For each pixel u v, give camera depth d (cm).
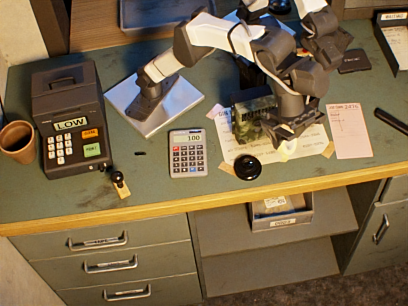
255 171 142.3
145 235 152.0
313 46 134.1
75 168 143.1
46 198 143.1
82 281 174.8
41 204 142.1
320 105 156.1
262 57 105.4
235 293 212.7
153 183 144.3
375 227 174.8
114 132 154.3
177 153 147.0
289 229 181.8
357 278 222.9
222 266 218.8
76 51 173.8
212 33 113.4
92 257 159.7
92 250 155.6
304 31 131.8
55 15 158.2
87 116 145.4
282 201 185.0
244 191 141.5
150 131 151.8
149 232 150.8
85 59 171.4
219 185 142.9
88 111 143.8
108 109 159.1
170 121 154.4
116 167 147.6
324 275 213.8
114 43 174.7
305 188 143.3
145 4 184.4
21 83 167.5
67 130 148.1
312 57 166.9
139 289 187.6
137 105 156.0
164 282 185.0
